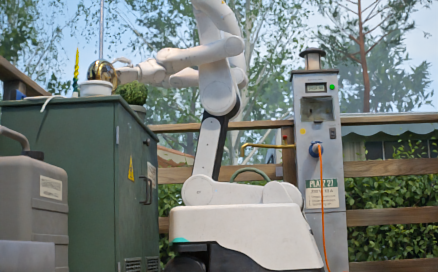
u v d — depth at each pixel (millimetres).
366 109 22399
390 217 3323
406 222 3317
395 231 4713
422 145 6260
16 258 1293
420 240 5125
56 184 1873
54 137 2088
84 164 2071
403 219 3320
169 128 3392
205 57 2582
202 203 2564
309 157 3220
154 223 2754
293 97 3345
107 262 2017
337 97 3268
